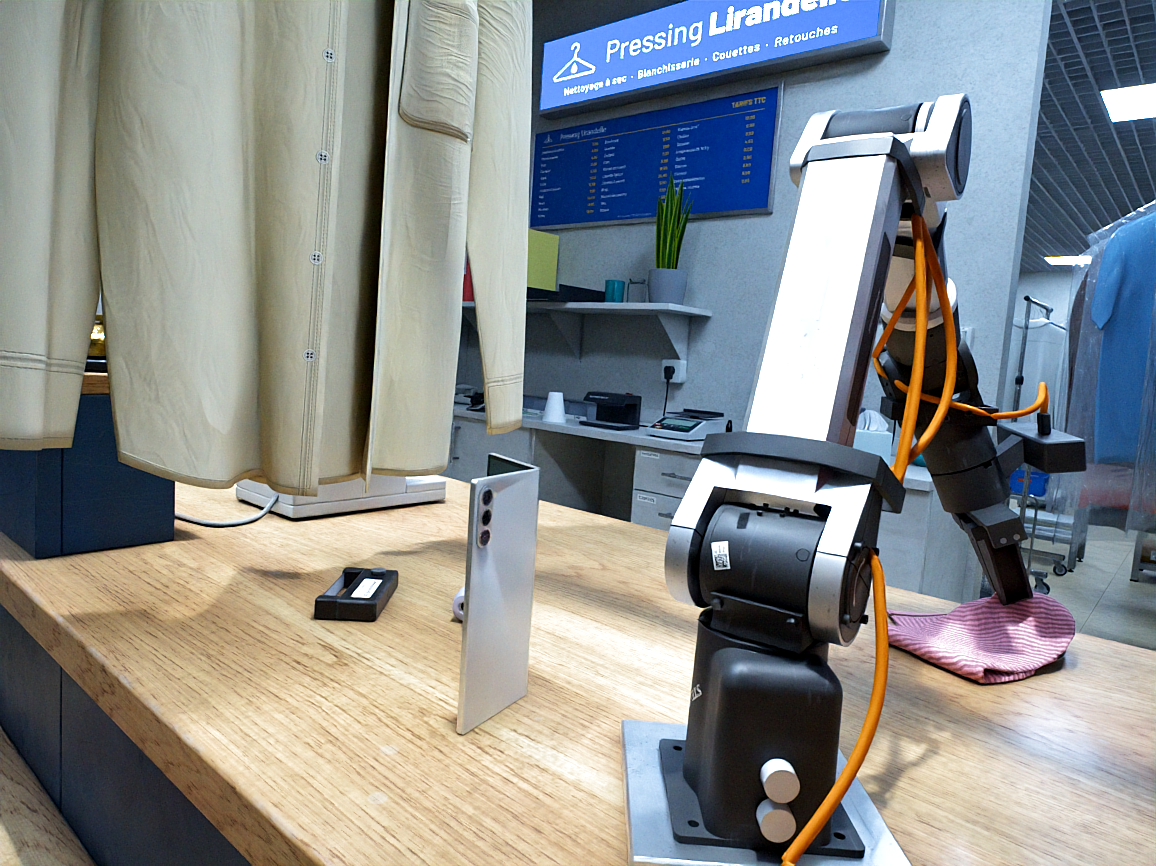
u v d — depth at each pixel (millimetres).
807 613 356
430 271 791
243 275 655
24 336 521
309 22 648
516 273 895
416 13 752
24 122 513
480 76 838
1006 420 4346
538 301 3022
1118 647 699
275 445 700
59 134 561
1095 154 5190
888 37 2386
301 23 646
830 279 405
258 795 386
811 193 427
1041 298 10462
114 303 585
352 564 793
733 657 359
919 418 653
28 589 657
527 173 897
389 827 368
